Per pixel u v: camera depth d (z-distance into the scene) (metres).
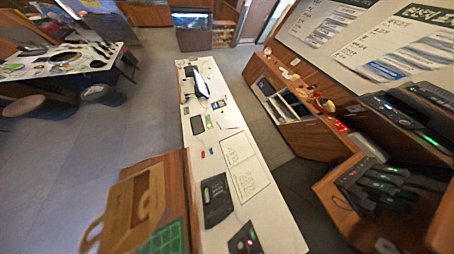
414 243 0.433
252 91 2.275
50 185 1.080
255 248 0.482
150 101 1.843
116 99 1.622
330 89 1.177
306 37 1.281
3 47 1.313
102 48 1.538
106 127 1.493
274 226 0.554
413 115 0.682
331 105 1.091
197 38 2.648
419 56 0.682
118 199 0.490
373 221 0.542
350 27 0.940
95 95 1.371
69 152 1.268
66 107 1.478
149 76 2.232
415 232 0.460
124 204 0.511
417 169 0.734
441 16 0.602
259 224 0.553
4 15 1.444
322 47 1.162
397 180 0.567
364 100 0.822
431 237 0.311
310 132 1.195
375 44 0.830
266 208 0.594
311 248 0.533
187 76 1.180
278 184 1.074
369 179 0.620
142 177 0.622
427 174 0.681
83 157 1.252
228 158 0.725
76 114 1.564
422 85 0.626
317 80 1.279
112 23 2.230
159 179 0.578
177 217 0.538
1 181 1.061
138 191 0.583
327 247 0.516
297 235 0.542
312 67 1.300
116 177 1.171
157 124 1.598
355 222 0.548
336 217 0.553
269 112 1.860
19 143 1.272
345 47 0.989
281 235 0.537
